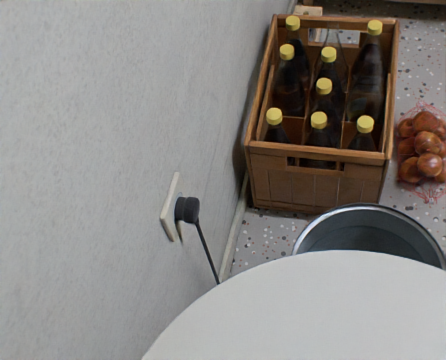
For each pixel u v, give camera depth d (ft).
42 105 1.591
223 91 3.568
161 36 2.400
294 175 4.131
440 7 5.641
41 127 1.602
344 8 5.788
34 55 1.519
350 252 1.529
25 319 1.665
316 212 4.547
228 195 4.153
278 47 4.789
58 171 1.728
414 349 1.317
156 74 2.406
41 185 1.645
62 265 1.838
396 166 4.745
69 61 1.699
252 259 4.454
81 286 1.996
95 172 1.975
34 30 1.502
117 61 2.019
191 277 3.456
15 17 1.416
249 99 4.399
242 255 4.482
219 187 3.838
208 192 3.564
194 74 2.928
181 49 2.674
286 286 1.475
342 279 1.467
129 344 2.558
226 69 3.563
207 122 3.305
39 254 1.689
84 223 1.949
